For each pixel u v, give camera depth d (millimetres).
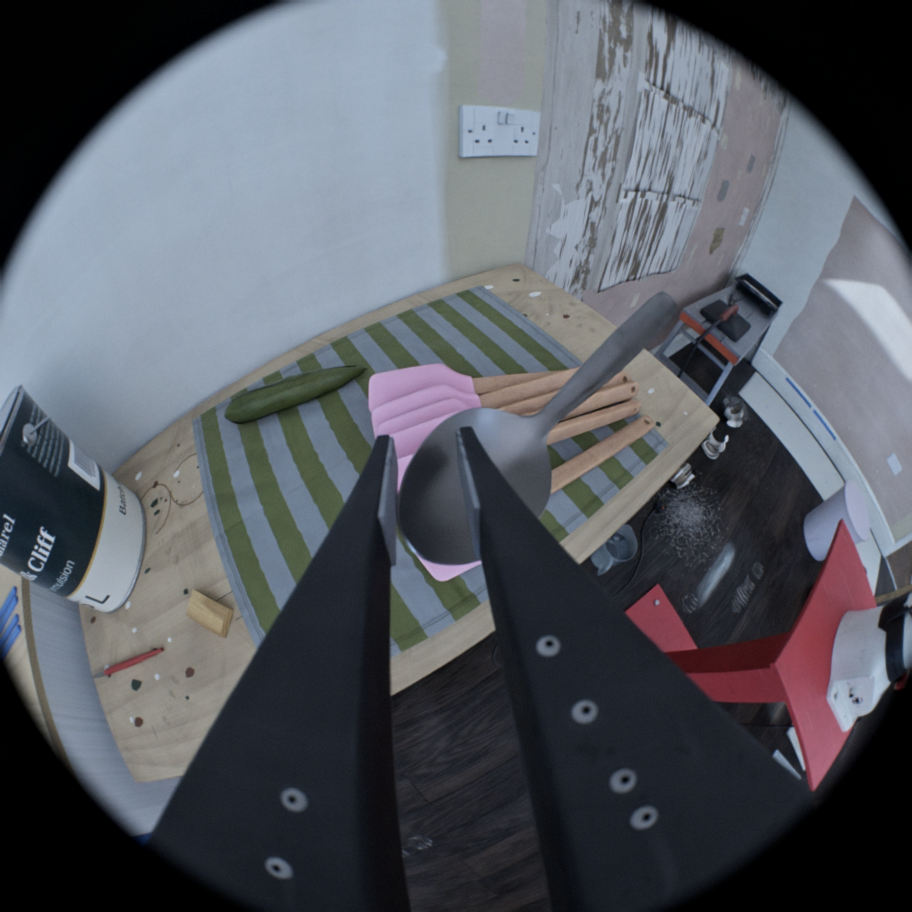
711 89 256
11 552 76
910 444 574
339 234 349
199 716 187
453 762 737
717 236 909
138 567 252
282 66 118
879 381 739
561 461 328
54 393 188
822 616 231
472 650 927
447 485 103
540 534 57
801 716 166
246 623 242
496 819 618
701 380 1526
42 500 121
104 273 170
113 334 227
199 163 166
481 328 431
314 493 309
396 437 275
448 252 468
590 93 284
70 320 163
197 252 247
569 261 632
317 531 290
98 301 184
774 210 892
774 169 664
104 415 276
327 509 301
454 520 98
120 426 307
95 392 247
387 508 70
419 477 95
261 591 259
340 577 50
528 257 565
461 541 93
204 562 268
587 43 179
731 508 1144
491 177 386
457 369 390
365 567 52
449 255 474
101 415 271
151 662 204
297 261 344
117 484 256
